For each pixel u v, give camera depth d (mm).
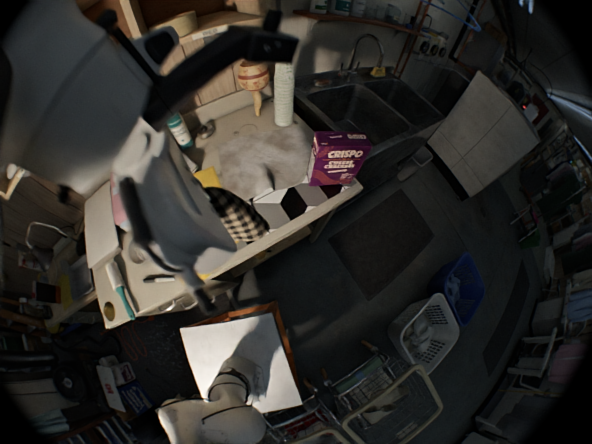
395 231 1529
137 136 114
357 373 883
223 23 273
